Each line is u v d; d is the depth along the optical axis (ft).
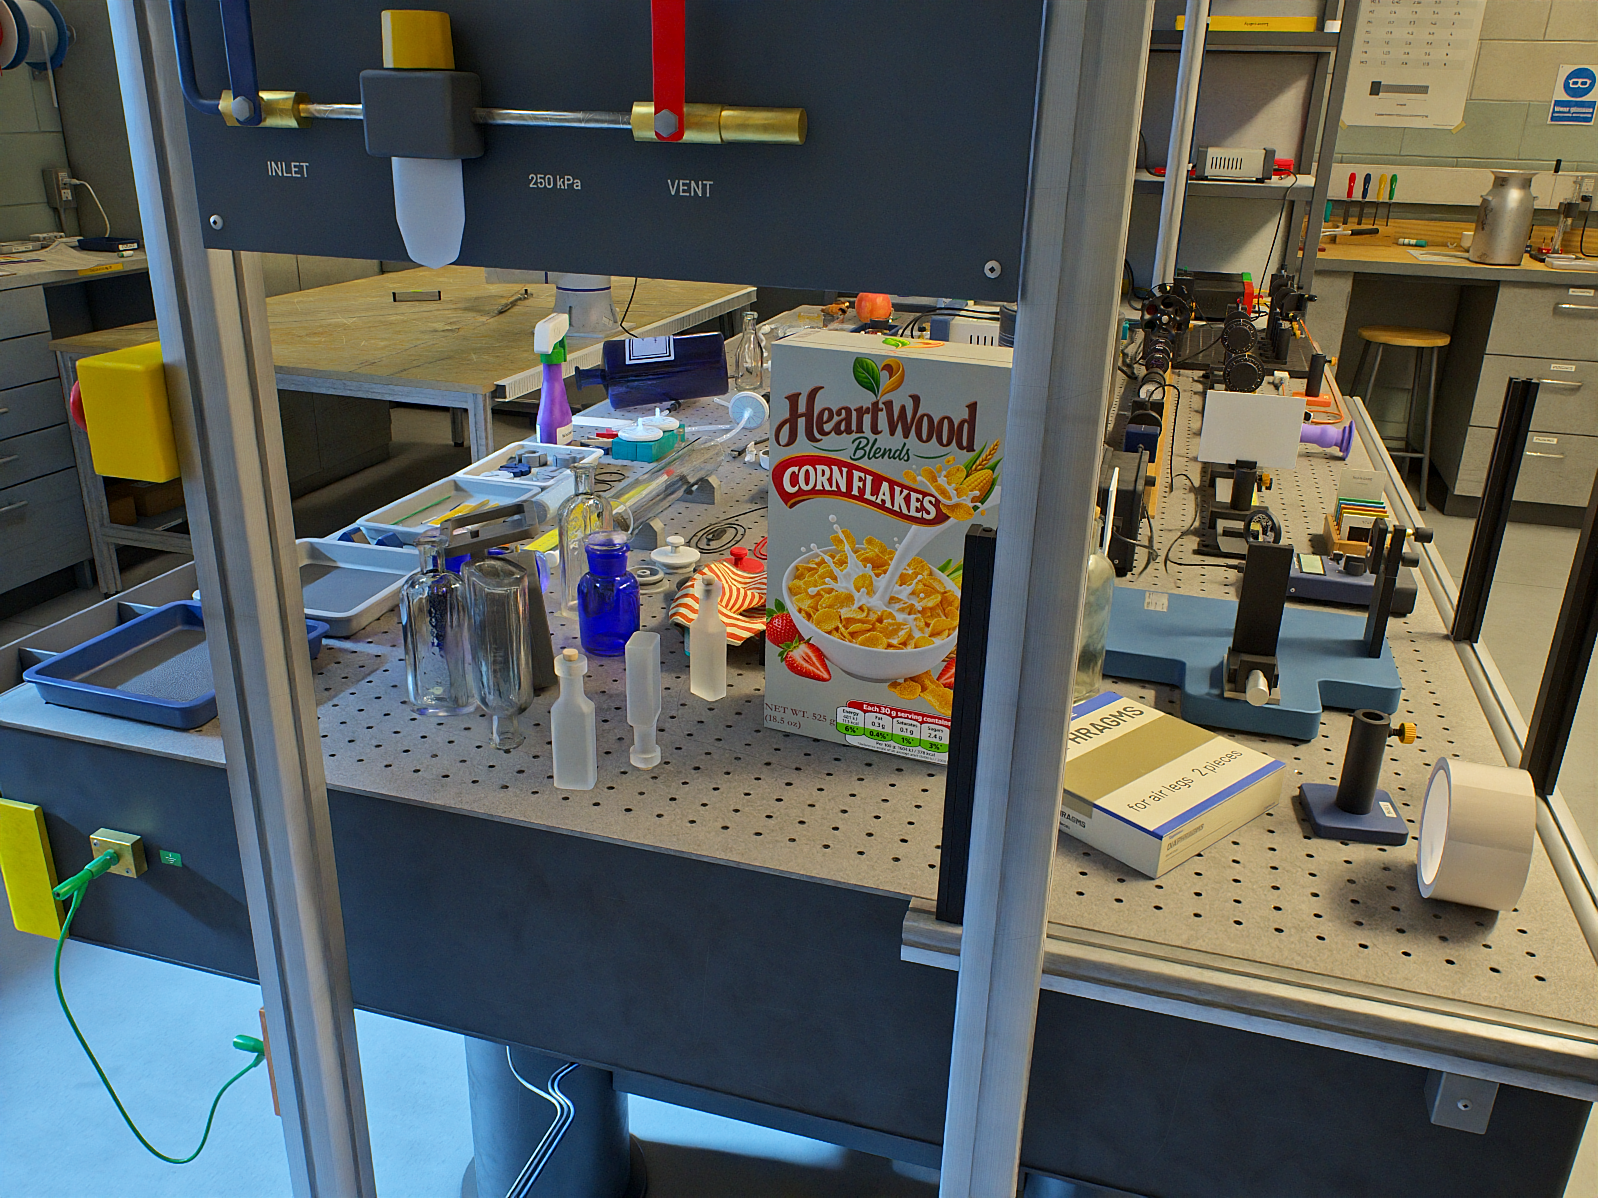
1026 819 2.299
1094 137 1.878
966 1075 2.534
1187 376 8.125
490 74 2.097
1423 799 3.221
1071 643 2.159
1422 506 15.676
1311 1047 2.637
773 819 3.058
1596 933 2.712
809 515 3.227
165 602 4.593
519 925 3.155
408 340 11.597
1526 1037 2.402
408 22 1.997
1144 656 3.782
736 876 2.912
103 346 11.006
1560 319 14.260
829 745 3.412
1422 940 2.675
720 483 5.395
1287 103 11.048
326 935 3.047
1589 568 3.042
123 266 12.041
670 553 4.624
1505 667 11.346
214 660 2.732
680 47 1.900
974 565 2.401
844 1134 5.038
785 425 3.171
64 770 3.438
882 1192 5.754
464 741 3.384
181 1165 5.801
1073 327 1.980
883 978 2.891
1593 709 10.590
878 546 3.181
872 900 2.826
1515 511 15.316
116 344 11.102
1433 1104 2.498
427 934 3.257
